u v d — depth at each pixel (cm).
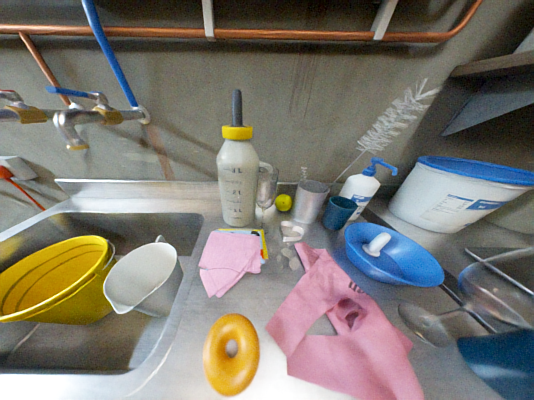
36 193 60.8
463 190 35.8
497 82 35.2
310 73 36.3
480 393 19.7
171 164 52.1
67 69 36.0
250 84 37.7
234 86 38.0
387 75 36.5
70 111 24.4
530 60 25.9
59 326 47.2
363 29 31.6
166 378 20.4
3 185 58.3
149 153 49.6
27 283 42.3
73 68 35.9
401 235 36.4
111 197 60.3
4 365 39.6
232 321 22.9
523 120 42.7
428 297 29.9
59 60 35.0
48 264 46.5
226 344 21.9
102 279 43.9
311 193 41.6
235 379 18.0
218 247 36.9
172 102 40.3
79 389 19.5
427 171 40.9
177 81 37.4
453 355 22.8
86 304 41.7
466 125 40.0
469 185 34.8
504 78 34.2
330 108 41.0
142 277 51.3
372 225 39.7
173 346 23.2
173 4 29.6
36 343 43.7
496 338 20.4
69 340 44.4
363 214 56.4
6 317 30.5
